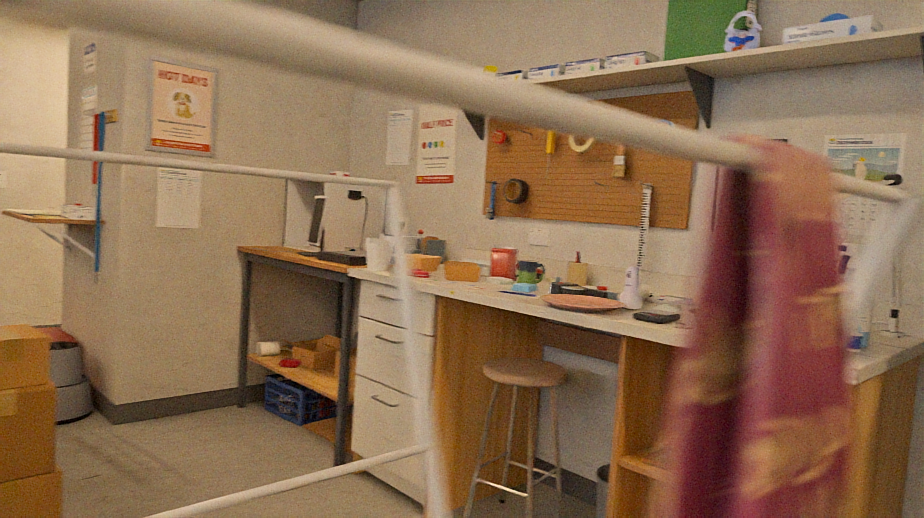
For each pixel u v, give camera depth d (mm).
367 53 84
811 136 2016
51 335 3609
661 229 2394
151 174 3160
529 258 2841
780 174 171
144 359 3218
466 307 2438
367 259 2657
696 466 188
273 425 3284
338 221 3409
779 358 176
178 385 3347
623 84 2449
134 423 3182
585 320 1798
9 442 1965
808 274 189
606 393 2567
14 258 4652
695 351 178
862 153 1910
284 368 3284
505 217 2976
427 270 2702
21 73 4579
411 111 3485
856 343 1500
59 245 4839
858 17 1764
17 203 4634
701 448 188
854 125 1929
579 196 2642
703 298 178
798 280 176
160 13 66
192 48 72
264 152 3554
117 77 3137
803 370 178
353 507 2453
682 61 2079
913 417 1817
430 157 3367
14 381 1989
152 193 3171
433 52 3357
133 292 3153
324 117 3792
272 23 75
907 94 1831
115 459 2744
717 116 2238
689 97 2291
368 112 3788
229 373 3533
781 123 2082
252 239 3553
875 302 1869
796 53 1872
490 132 3019
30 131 4648
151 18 66
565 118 114
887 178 1746
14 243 4644
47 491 2042
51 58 4695
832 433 206
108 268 3238
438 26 3329
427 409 524
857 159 1920
